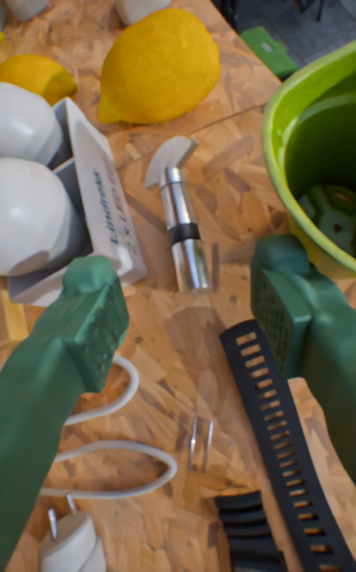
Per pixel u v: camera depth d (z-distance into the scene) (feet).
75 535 0.452
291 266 0.251
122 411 0.550
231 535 0.405
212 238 0.547
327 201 0.467
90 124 0.589
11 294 0.451
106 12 0.846
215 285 0.531
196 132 0.601
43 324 0.241
